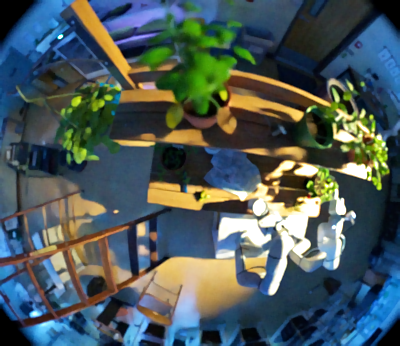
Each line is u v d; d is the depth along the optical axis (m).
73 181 1.627
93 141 0.391
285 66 1.684
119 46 1.530
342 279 1.544
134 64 1.686
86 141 0.404
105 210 1.614
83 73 1.442
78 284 0.446
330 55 1.068
